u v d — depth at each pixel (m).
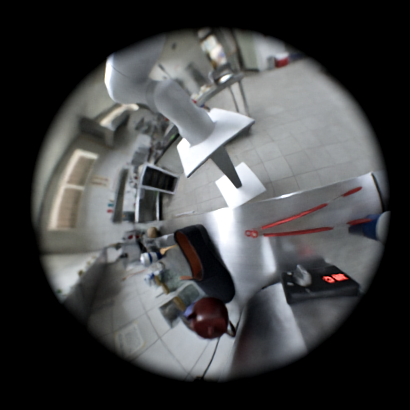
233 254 0.173
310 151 0.450
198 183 1.375
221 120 0.227
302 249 0.091
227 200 1.016
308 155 0.470
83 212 0.649
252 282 0.133
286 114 0.543
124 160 1.585
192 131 0.223
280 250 0.117
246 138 0.925
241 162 0.957
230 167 0.514
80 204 0.604
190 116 0.171
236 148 1.012
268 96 0.642
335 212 0.059
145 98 0.084
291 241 0.107
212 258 0.178
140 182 1.074
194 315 0.078
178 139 0.874
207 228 0.227
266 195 0.759
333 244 0.053
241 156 0.961
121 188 1.515
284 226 0.120
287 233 0.102
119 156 1.436
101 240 0.882
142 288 0.341
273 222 0.134
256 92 0.766
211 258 0.176
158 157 1.067
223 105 1.274
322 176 0.393
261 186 0.787
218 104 1.391
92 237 0.728
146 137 2.254
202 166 1.371
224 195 1.048
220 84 0.298
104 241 0.934
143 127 1.971
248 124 0.166
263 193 0.780
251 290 0.128
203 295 0.203
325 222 0.071
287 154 0.618
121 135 1.383
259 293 0.098
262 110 0.750
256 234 0.128
